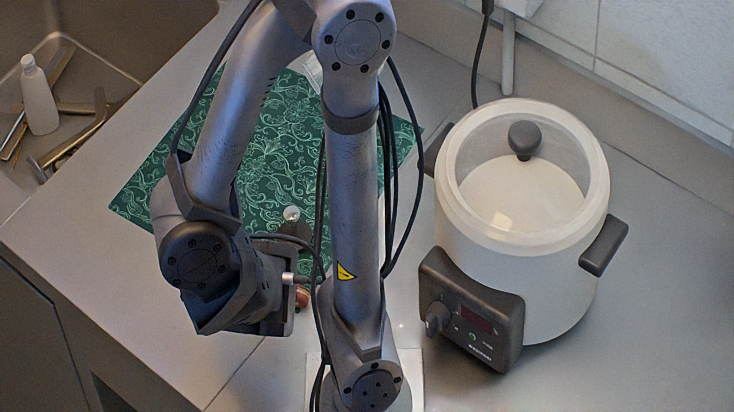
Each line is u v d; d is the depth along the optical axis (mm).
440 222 1219
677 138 1350
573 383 1227
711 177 1345
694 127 1335
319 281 1167
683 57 1292
